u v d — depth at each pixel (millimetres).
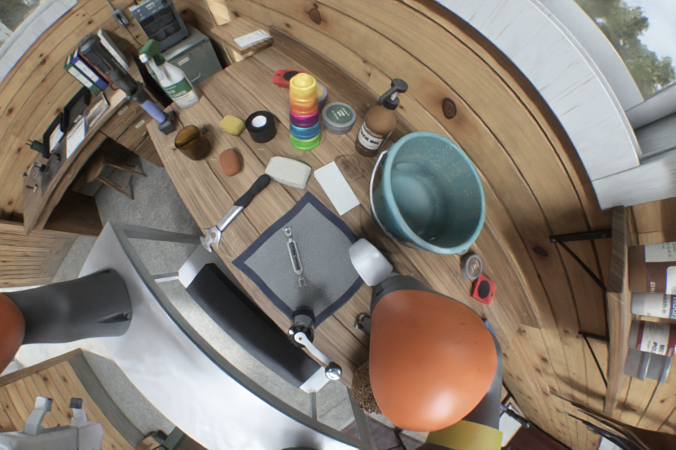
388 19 235
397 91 265
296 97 293
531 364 553
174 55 636
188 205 401
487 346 100
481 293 444
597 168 121
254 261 405
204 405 332
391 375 111
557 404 443
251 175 434
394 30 249
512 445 884
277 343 894
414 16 201
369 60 353
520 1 75
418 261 456
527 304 407
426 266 457
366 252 300
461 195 353
